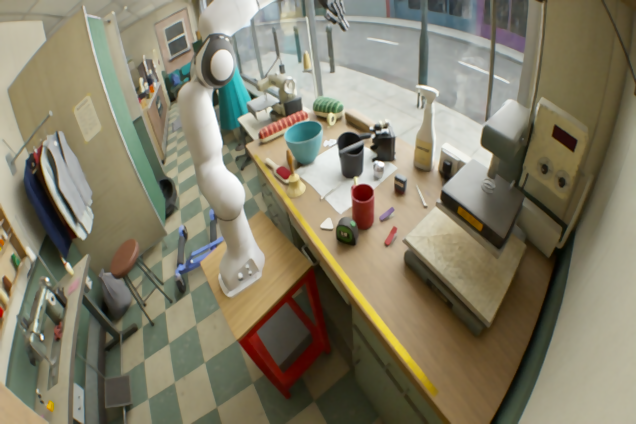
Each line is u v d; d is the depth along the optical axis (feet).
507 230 1.378
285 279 2.971
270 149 4.090
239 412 3.958
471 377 1.459
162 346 4.927
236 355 4.785
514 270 1.682
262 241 3.441
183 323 5.372
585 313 0.716
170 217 8.434
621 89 0.722
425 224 2.206
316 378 4.346
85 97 3.782
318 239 2.621
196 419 3.805
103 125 4.476
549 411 0.609
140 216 6.248
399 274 2.199
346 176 3.242
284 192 3.236
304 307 5.429
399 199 2.853
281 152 3.959
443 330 1.767
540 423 0.626
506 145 1.282
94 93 3.953
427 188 2.911
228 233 2.609
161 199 7.869
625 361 0.227
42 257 2.934
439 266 1.886
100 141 4.560
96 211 5.088
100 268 5.683
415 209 2.708
